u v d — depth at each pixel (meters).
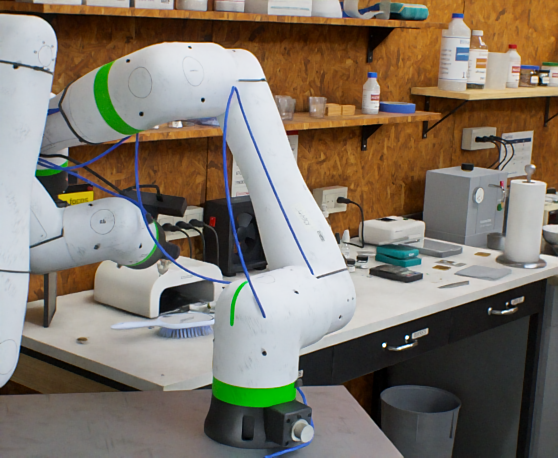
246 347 1.680
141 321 2.418
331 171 3.322
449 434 3.244
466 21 3.759
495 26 3.912
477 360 3.506
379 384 3.637
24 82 1.474
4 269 1.477
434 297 2.760
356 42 3.308
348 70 3.302
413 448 3.220
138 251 1.895
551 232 3.665
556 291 3.316
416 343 2.644
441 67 3.516
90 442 1.695
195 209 2.839
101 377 2.168
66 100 1.837
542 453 3.438
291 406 1.698
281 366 1.699
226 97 1.824
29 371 2.373
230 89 1.824
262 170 1.866
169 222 2.775
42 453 1.644
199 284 2.603
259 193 1.871
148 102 1.736
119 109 1.768
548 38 4.228
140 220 1.864
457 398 3.326
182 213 2.032
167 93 1.721
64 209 1.871
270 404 1.704
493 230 3.642
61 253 1.850
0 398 1.860
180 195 2.848
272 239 1.856
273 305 1.679
